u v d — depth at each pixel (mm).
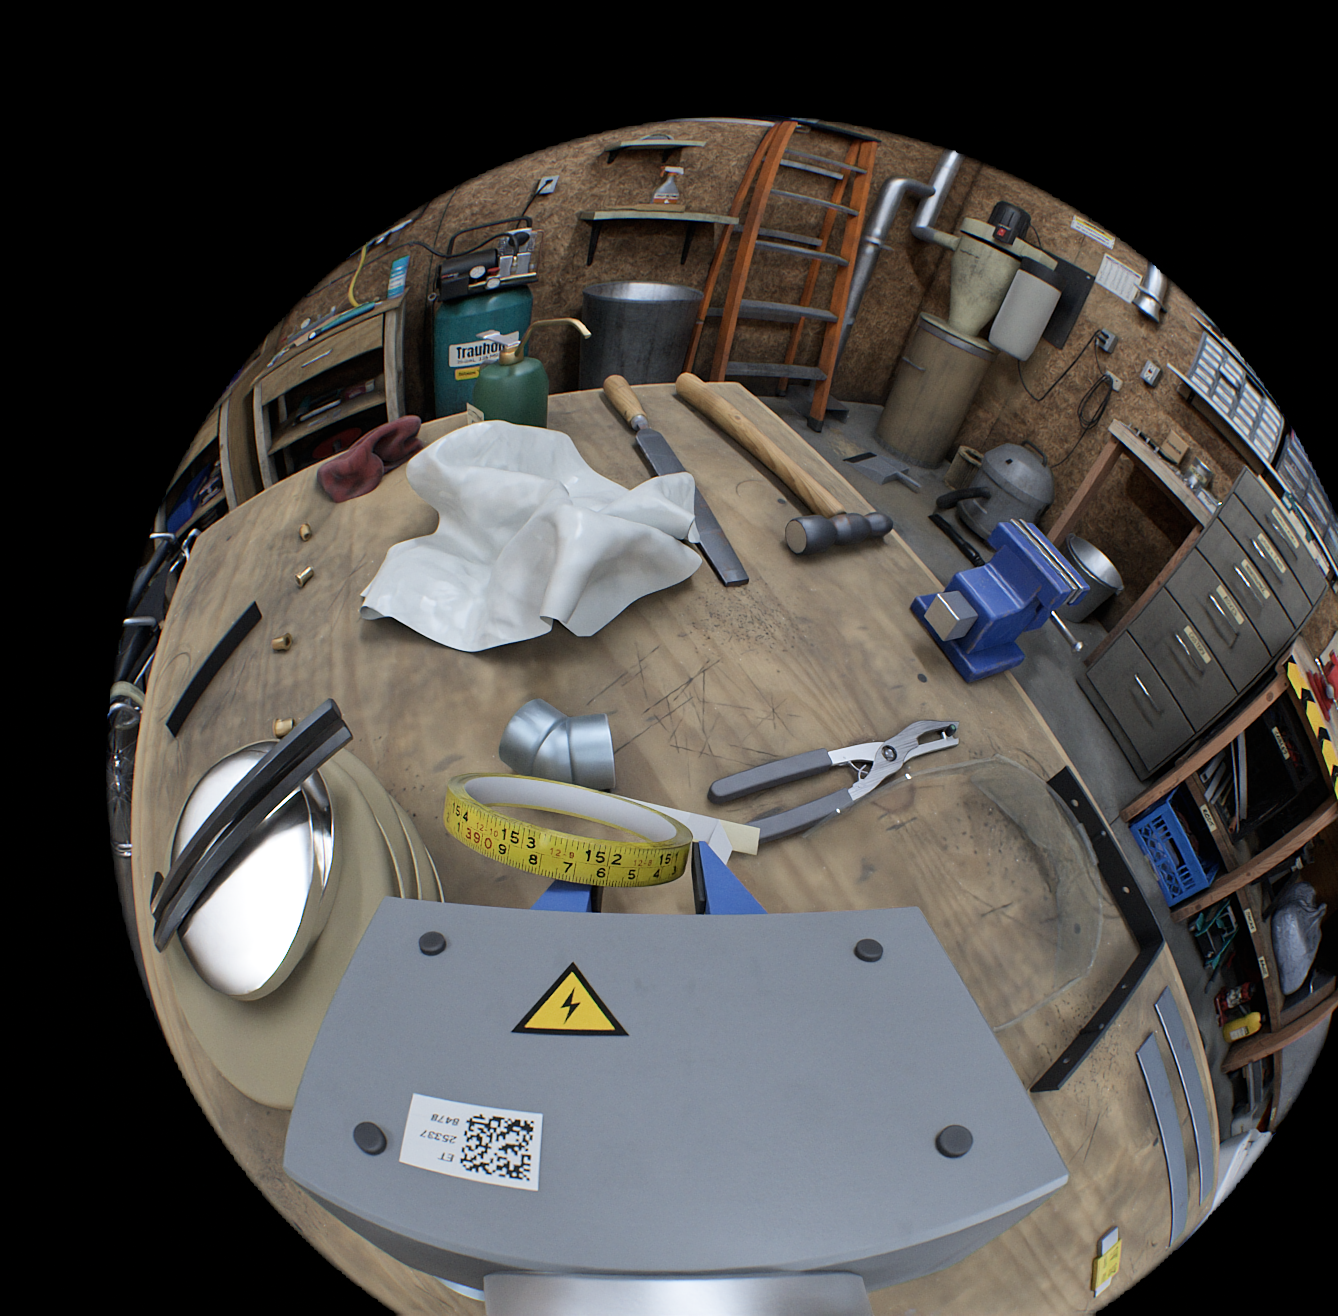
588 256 1303
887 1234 53
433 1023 78
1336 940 816
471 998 86
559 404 487
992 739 368
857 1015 95
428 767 267
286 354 689
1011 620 367
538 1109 68
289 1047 121
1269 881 1038
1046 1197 58
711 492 440
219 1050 101
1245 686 1086
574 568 255
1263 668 1017
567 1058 79
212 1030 103
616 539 274
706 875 167
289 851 140
